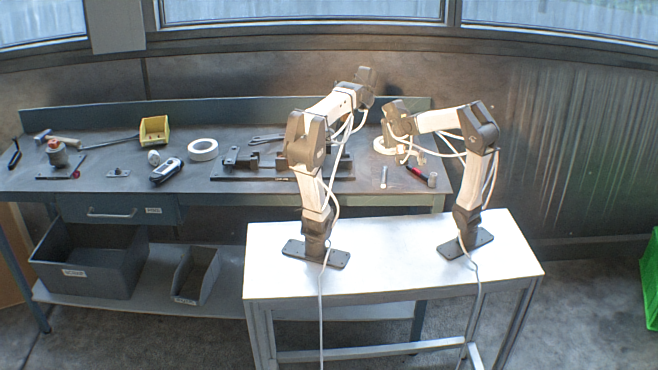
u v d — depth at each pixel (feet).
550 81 6.800
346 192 5.319
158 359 6.835
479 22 6.568
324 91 7.027
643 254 8.494
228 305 6.761
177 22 6.710
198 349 7.043
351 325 7.479
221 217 8.290
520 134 7.309
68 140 6.342
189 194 5.461
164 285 7.074
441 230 5.128
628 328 6.941
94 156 6.102
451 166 7.656
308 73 6.881
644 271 7.879
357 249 4.902
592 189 7.835
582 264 8.398
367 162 5.846
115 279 6.462
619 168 7.584
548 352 6.755
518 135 7.319
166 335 7.251
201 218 8.313
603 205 8.019
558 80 6.783
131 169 5.795
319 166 4.169
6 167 5.926
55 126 6.807
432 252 4.834
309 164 4.011
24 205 8.291
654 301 6.977
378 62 6.767
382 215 8.197
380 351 6.481
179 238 8.566
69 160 5.952
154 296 6.870
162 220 5.596
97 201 5.474
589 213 8.119
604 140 7.300
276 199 5.471
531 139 7.349
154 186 5.464
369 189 5.362
